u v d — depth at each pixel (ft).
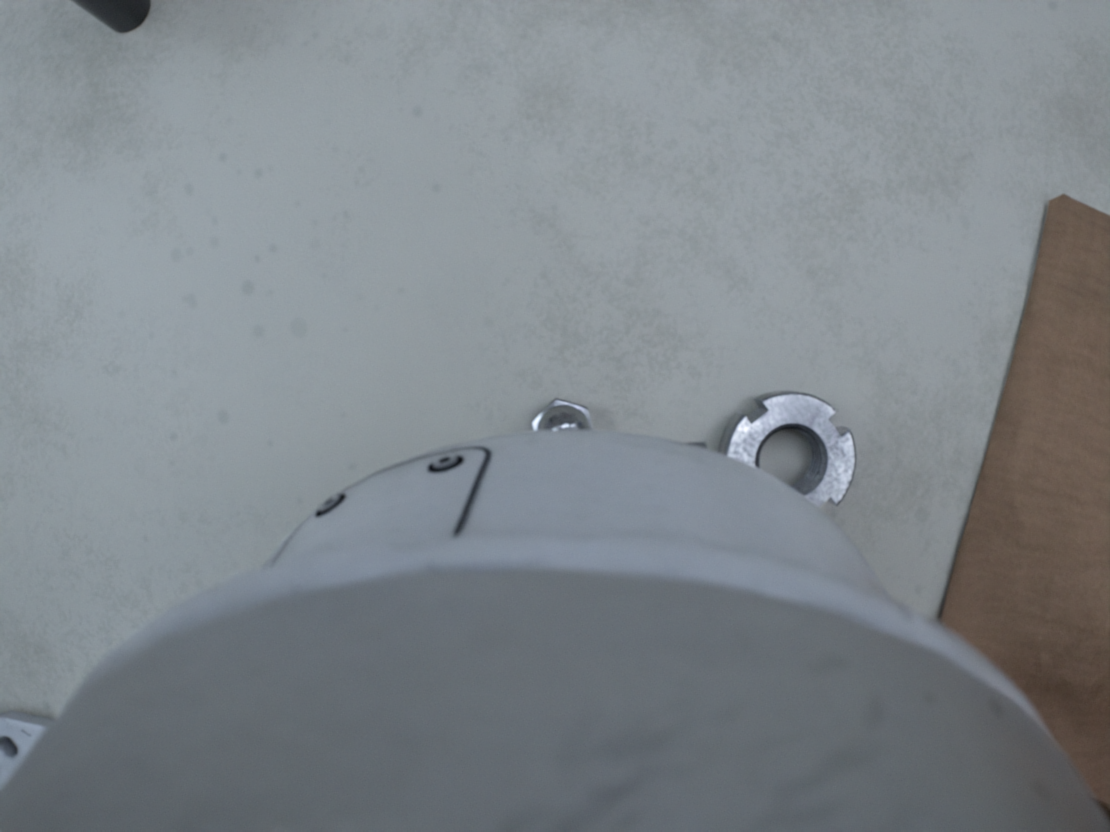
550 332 0.521
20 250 0.514
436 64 0.505
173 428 0.526
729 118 0.508
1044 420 0.517
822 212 0.514
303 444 0.527
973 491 0.531
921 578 0.536
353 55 0.504
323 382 0.523
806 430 0.504
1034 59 0.503
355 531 0.232
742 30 0.503
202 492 0.530
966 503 0.531
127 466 0.528
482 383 0.523
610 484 0.233
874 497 0.531
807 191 0.512
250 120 0.507
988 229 0.514
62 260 0.515
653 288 0.518
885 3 0.500
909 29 0.502
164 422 0.525
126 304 0.518
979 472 0.529
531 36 0.503
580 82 0.506
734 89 0.506
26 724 0.528
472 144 0.510
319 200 0.512
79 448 0.527
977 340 0.521
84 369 0.522
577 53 0.504
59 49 0.501
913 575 0.536
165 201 0.512
